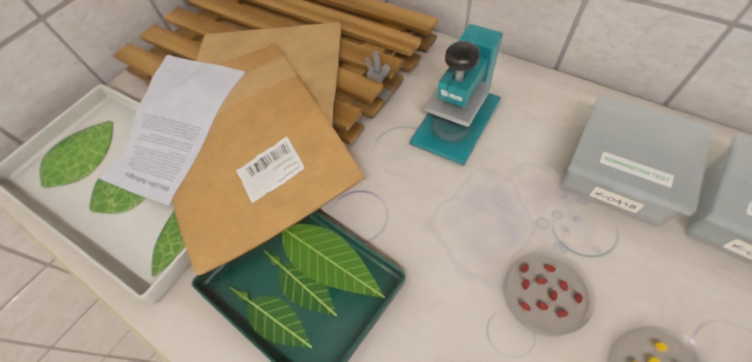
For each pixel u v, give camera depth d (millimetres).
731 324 338
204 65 498
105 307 781
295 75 467
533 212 411
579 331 346
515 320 355
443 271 386
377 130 488
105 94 555
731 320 340
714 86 424
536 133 465
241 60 497
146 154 475
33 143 502
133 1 564
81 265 423
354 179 396
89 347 793
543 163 442
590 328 346
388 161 461
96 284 409
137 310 391
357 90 464
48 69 512
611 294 360
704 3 371
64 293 687
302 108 435
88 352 799
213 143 445
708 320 342
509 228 404
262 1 581
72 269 421
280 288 387
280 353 355
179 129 464
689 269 366
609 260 377
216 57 513
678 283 360
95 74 566
